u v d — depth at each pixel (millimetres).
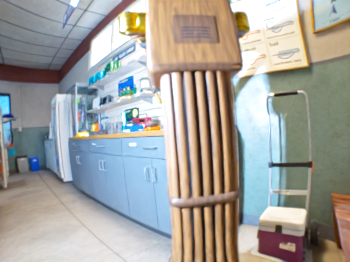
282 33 1224
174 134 624
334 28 1009
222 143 630
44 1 2451
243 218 1558
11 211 1912
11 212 1885
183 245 637
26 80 4678
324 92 1074
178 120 615
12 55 3903
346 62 980
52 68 5223
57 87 5482
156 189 1414
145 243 1384
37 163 4661
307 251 994
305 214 969
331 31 1018
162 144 1341
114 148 1790
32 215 1783
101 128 2247
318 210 1119
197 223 613
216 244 616
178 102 614
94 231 1551
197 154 616
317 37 1067
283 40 1229
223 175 632
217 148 621
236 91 1574
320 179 1115
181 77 621
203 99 618
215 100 621
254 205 1495
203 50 603
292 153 1274
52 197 2450
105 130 2083
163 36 593
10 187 2940
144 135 1433
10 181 3398
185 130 620
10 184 3153
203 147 617
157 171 1393
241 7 1426
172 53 595
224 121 624
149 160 1446
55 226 1563
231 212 627
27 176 3863
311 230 1018
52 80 5333
